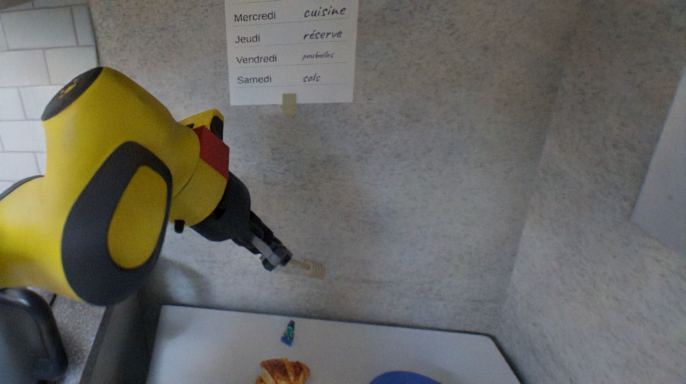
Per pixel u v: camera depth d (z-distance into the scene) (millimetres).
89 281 232
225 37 625
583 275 525
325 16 580
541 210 595
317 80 617
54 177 265
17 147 787
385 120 619
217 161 352
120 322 739
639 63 439
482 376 633
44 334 471
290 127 656
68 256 231
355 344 705
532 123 576
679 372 412
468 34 551
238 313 792
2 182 831
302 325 752
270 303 803
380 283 730
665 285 422
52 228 244
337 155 657
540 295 605
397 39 573
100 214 239
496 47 550
